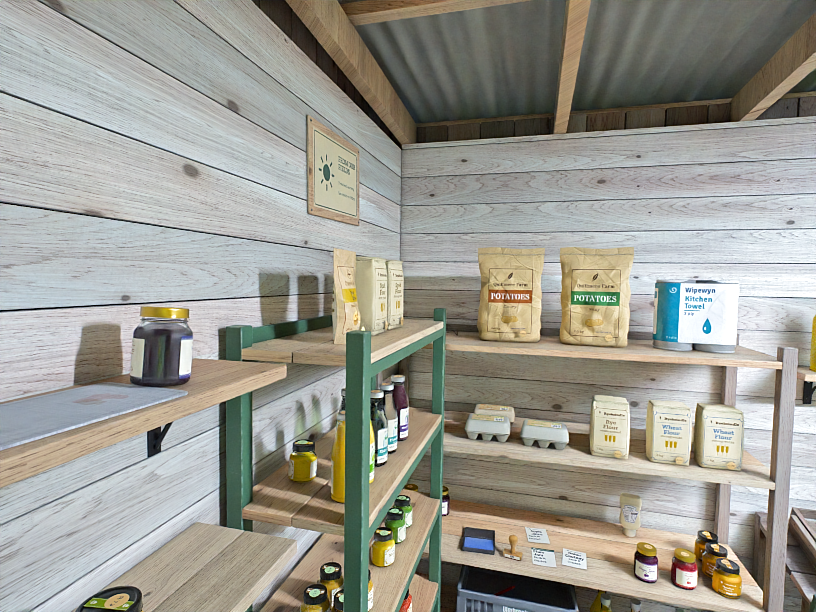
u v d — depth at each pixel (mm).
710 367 1678
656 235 1703
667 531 1725
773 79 1389
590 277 1511
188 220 767
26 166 524
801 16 1280
